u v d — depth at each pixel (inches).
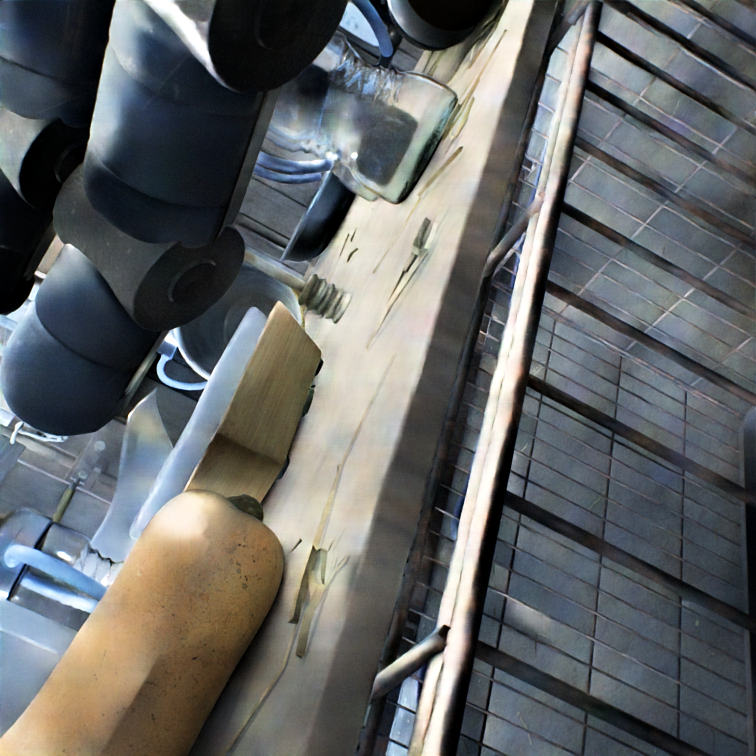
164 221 3.88
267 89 3.63
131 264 4.01
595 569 71.73
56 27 3.97
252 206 130.19
